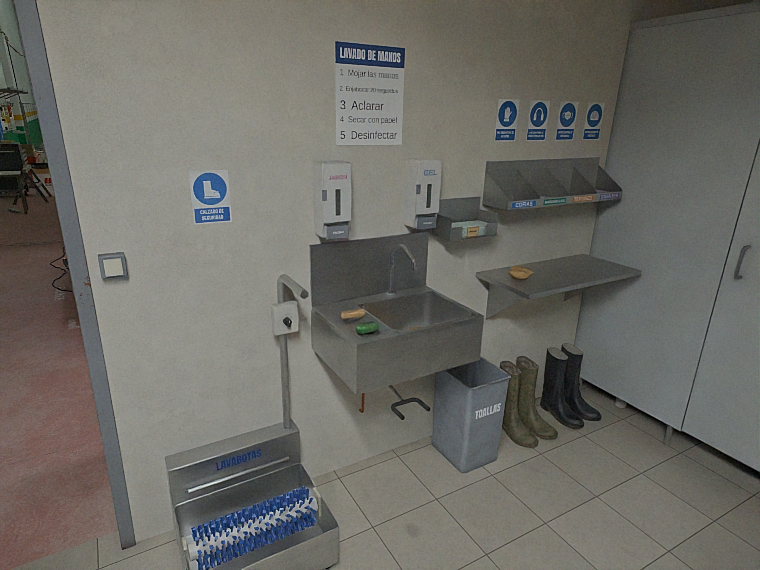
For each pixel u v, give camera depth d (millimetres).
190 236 1724
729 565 1948
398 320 2179
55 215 7701
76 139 1481
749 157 2118
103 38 1442
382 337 1765
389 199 2084
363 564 1898
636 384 2729
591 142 2598
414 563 1907
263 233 1852
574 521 2125
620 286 2724
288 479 2130
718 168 2225
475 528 2074
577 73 2402
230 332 1905
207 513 1977
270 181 1807
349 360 1776
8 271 5101
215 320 1861
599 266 2601
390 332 1807
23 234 6542
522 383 2706
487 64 2128
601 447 2602
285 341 1964
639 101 2488
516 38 2163
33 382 3090
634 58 2480
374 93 1904
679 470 2453
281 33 1676
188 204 1690
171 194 1654
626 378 2777
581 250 2826
